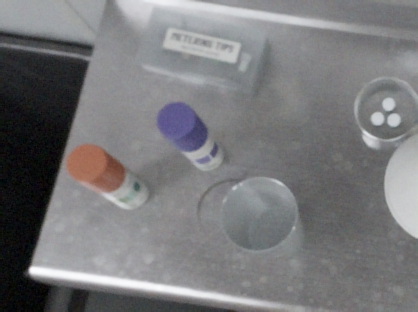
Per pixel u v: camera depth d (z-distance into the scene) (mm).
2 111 991
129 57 641
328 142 616
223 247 593
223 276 587
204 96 630
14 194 1056
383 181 605
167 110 535
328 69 634
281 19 646
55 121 1014
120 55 642
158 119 533
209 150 577
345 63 635
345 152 613
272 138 618
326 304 578
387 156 611
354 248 590
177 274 588
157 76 636
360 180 606
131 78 636
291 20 645
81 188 610
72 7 779
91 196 608
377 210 598
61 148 1120
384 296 579
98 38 646
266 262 589
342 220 597
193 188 608
